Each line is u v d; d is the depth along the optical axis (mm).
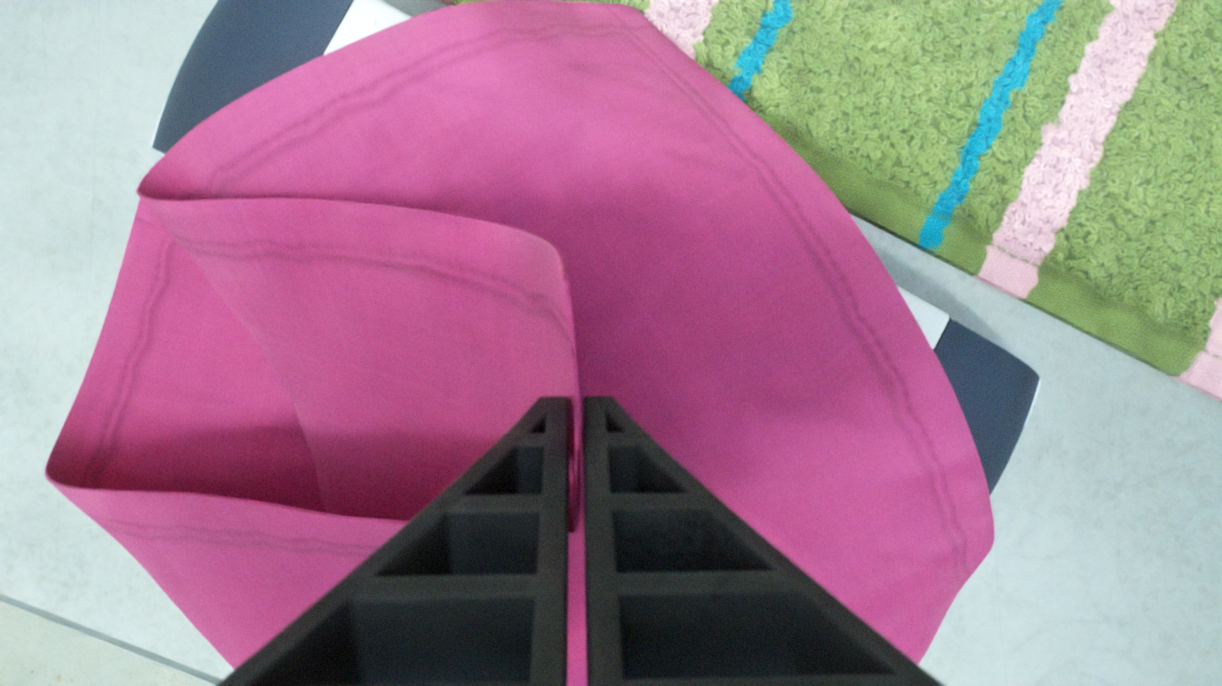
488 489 102
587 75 168
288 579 152
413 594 82
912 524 171
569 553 196
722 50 202
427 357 155
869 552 170
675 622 84
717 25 202
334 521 129
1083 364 210
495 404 146
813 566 171
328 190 159
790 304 164
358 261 153
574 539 194
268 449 204
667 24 201
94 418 198
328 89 158
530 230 160
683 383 164
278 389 202
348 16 163
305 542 140
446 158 159
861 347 164
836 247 166
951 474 171
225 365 203
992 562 211
